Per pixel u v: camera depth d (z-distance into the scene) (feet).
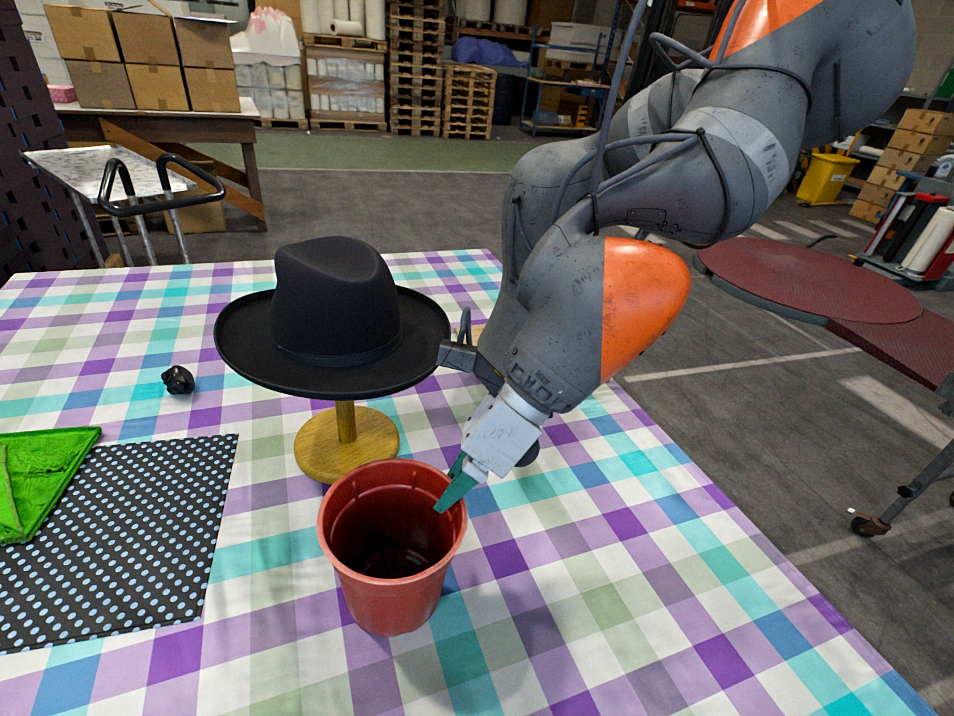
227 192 11.424
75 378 2.900
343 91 23.589
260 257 11.149
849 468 7.006
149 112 9.944
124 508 2.192
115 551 2.019
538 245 1.589
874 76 1.602
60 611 1.805
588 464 2.693
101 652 1.709
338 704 1.644
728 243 14.329
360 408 2.811
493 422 1.633
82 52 9.162
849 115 1.719
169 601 1.871
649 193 1.572
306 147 20.816
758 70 1.494
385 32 23.683
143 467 2.393
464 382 3.219
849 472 6.936
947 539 6.077
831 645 1.968
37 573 1.914
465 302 4.173
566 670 1.798
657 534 2.344
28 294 3.637
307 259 1.978
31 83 7.379
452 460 2.625
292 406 2.869
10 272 6.621
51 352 3.085
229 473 2.410
